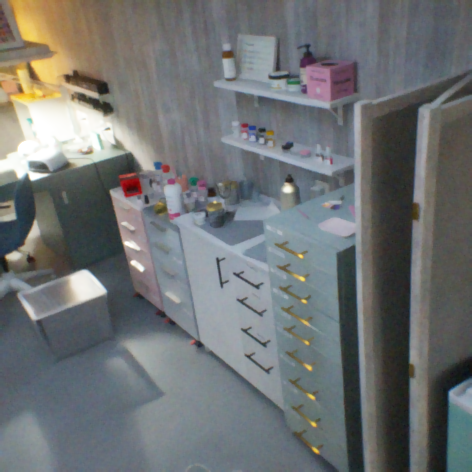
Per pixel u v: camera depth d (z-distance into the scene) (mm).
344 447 2218
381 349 1839
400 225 1671
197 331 3123
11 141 5027
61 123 4789
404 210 1657
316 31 2199
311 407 2307
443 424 1873
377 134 1480
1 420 2892
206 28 2762
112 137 4239
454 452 1750
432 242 1499
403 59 1935
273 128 2631
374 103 1424
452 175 1443
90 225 4102
